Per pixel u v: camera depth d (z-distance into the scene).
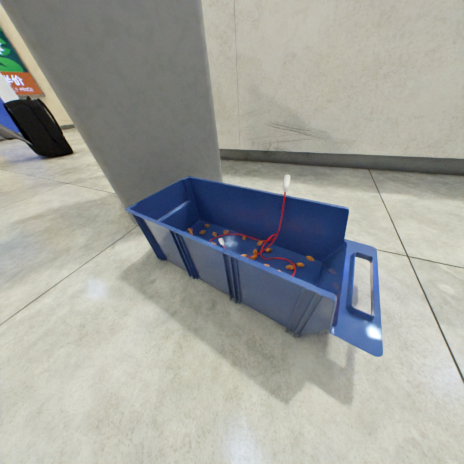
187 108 0.459
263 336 0.294
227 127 0.975
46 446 0.214
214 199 0.485
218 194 0.464
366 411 0.218
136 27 0.340
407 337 0.278
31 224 0.647
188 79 0.426
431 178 0.709
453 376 0.238
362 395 0.230
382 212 0.549
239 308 0.335
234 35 0.720
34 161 1.495
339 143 0.801
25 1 0.269
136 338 0.306
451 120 0.619
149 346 0.294
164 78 0.402
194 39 0.392
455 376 0.238
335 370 0.252
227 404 0.232
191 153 0.529
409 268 0.379
